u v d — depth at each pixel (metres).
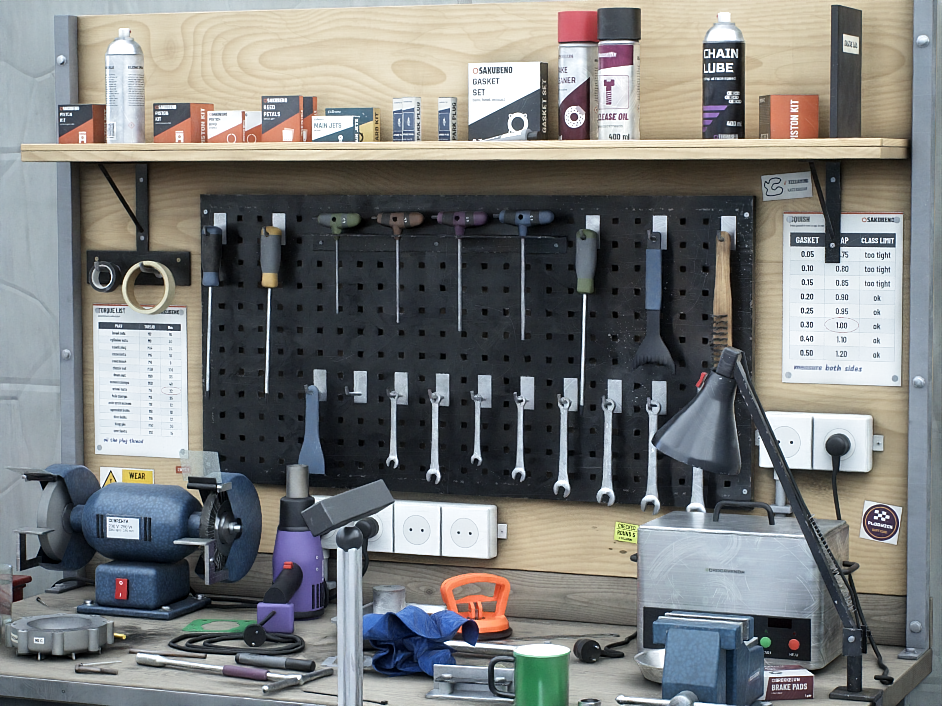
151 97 4.196
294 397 4.110
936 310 3.770
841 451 3.691
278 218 4.095
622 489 3.892
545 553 3.972
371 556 4.096
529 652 3.348
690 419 3.427
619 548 3.921
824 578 3.400
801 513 3.406
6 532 4.489
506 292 3.965
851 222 3.731
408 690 3.450
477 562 4.021
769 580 3.545
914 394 3.684
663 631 3.170
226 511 4.031
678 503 3.857
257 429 4.142
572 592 3.960
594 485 3.910
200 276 4.185
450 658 3.528
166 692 3.480
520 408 3.915
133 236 4.231
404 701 3.380
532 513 3.976
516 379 3.949
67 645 3.659
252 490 4.049
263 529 4.173
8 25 4.384
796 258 3.769
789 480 3.414
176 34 4.168
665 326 3.843
